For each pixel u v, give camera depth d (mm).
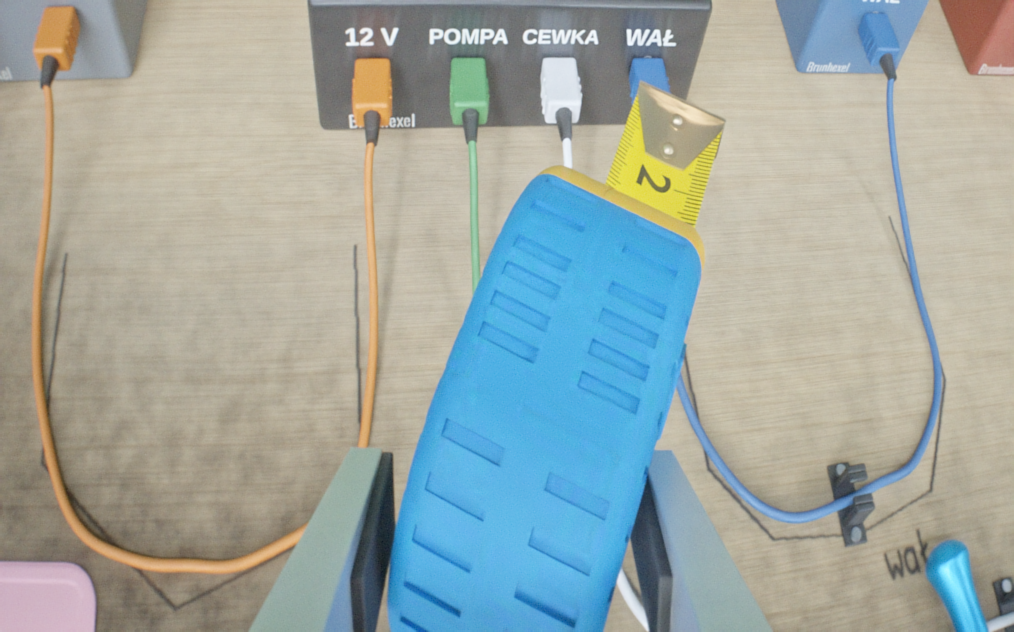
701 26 428
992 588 379
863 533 378
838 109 514
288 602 96
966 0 559
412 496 117
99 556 294
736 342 417
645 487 136
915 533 386
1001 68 561
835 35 503
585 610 114
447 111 429
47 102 347
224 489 322
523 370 124
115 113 394
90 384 326
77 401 321
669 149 226
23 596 275
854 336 434
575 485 118
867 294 450
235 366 349
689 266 140
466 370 122
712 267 436
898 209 485
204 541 309
